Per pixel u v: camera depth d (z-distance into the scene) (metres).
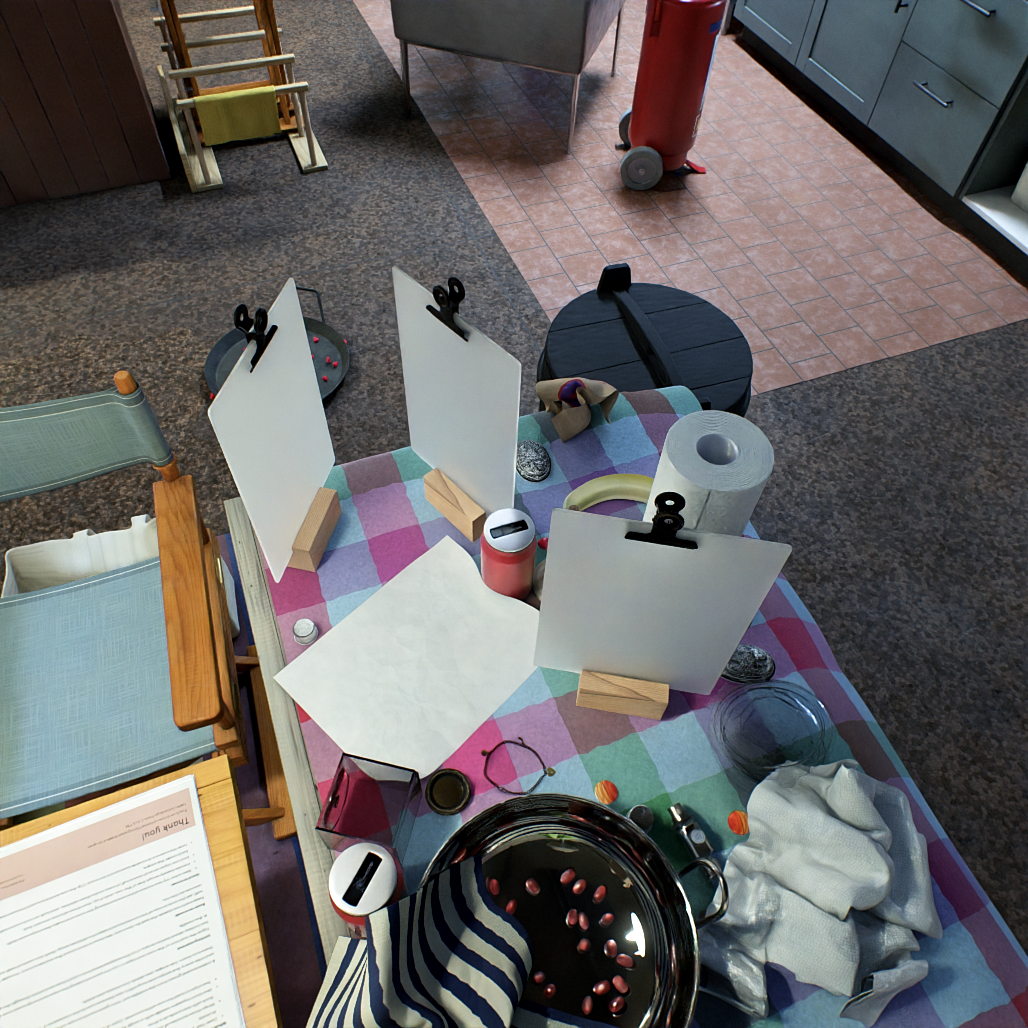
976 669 1.791
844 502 2.059
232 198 2.749
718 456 0.829
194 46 2.785
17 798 1.146
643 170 2.791
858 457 2.152
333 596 0.997
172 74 2.643
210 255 2.562
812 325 2.462
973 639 1.836
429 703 0.918
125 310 2.394
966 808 1.608
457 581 1.014
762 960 0.768
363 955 0.736
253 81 3.228
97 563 1.645
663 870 0.762
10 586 1.554
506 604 0.977
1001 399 2.302
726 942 0.767
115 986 0.728
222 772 0.848
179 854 0.796
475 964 0.725
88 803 0.825
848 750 0.901
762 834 0.818
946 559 1.965
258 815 1.493
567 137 3.057
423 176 2.870
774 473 2.108
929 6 2.606
